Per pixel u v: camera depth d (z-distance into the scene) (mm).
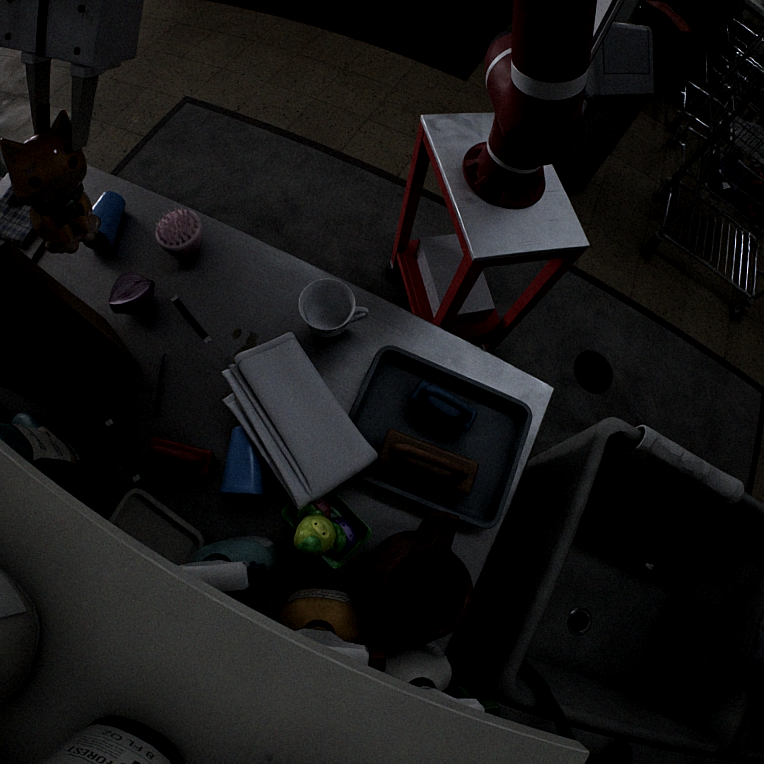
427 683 422
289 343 643
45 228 376
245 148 1871
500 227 945
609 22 481
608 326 1843
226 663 209
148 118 1870
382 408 696
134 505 608
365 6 2265
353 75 2082
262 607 599
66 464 538
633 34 1258
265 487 618
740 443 1784
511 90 551
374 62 2131
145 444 638
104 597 209
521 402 698
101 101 1879
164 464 602
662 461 760
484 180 947
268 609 599
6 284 453
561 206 987
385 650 516
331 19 2217
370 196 1869
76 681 193
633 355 1822
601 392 1752
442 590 596
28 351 472
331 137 1940
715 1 2700
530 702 619
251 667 210
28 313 426
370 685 215
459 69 2193
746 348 1934
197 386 672
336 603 491
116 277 703
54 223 373
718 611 849
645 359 1825
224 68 2012
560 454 888
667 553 1047
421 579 628
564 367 1761
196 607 215
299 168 1869
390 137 1980
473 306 1421
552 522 759
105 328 641
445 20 2233
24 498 215
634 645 972
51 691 188
